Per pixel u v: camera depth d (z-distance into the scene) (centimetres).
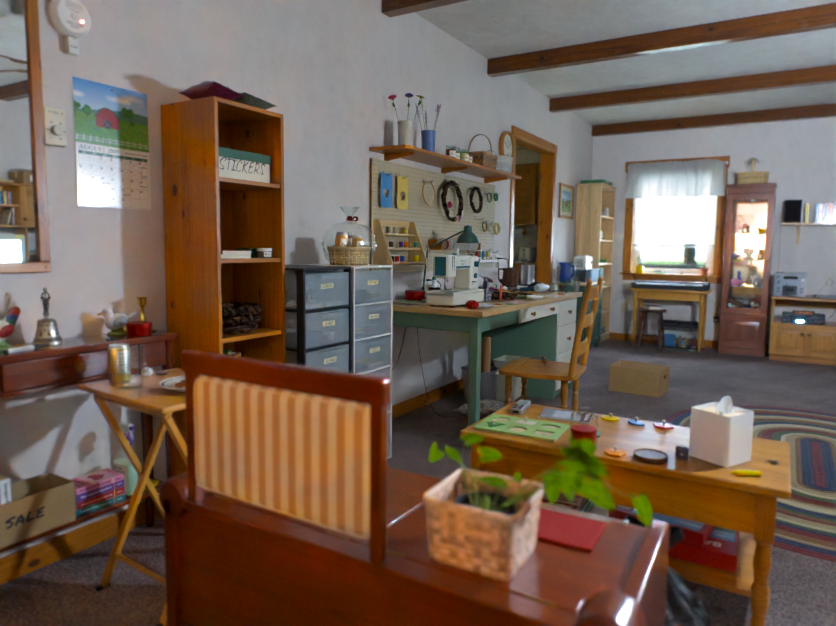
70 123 206.0
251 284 261.7
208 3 250.6
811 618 182.4
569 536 134.6
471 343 325.4
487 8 375.4
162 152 234.1
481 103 471.3
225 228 262.2
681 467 181.0
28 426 200.4
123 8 219.6
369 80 347.3
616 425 223.4
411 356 405.1
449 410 410.0
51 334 192.6
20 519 182.2
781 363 596.4
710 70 499.1
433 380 432.8
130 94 223.6
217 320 225.5
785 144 635.5
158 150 235.1
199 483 149.5
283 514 145.0
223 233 261.5
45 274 202.1
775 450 197.5
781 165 638.8
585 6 370.5
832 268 622.8
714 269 677.6
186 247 231.2
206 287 227.2
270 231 253.6
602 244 735.9
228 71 261.5
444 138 425.2
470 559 120.0
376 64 352.0
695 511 179.5
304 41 300.1
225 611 150.5
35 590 192.2
